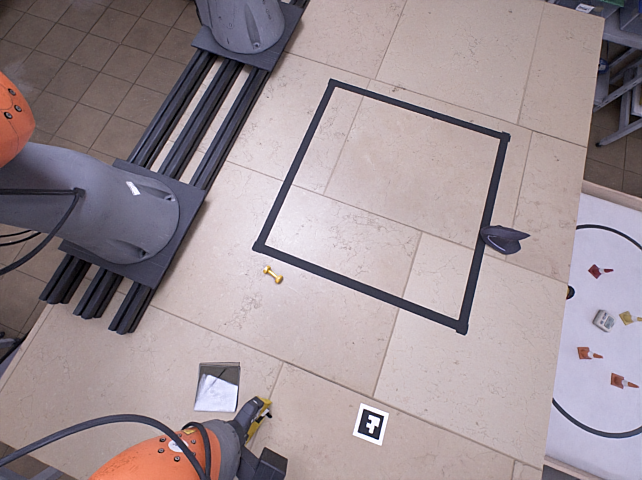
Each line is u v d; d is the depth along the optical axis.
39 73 1.859
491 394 0.548
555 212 0.652
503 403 0.544
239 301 0.590
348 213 0.646
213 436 0.320
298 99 0.728
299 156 0.684
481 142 0.700
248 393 0.544
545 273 0.613
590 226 1.044
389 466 0.514
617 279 0.992
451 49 0.779
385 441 0.525
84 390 0.542
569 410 0.880
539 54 0.777
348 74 0.752
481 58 0.771
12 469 1.270
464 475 0.512
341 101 0.728
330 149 0.690
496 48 0.781
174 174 0.637
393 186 0.665
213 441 0.312
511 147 0.697
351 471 0.511
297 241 0.626
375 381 0.552
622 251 1.020
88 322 0.576
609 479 0.832
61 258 1.530
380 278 0.606
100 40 1.940
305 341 0.570
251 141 0.694
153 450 0.253
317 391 0.546
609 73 1.761
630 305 0.969
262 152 0.686
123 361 0.557
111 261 0.551
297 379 0.551
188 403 0.538
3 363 1.237
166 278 0.601
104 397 0.539
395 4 0.822
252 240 0.626
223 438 0.330
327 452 0.519
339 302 0.592
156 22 1.991
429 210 0.650
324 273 0.608
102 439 0.521
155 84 1.846
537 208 0.654
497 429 0.532
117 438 0.521
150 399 0.539
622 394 0.894
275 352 0.564
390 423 0.533
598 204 1.069
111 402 0.537
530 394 0.549
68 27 1.968
